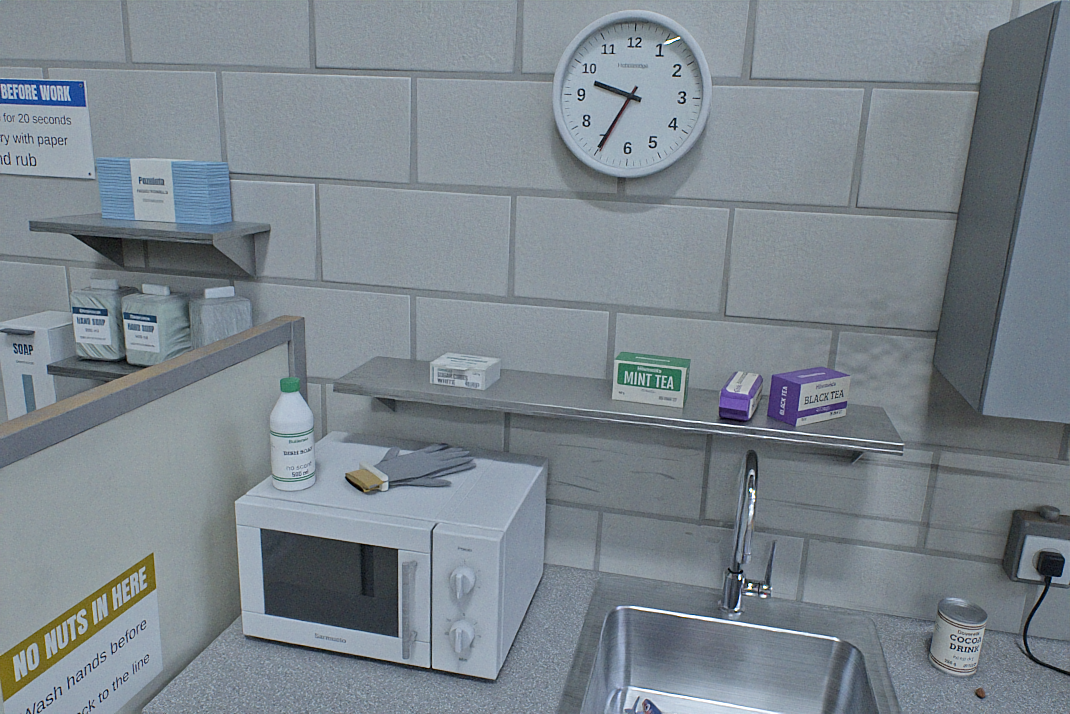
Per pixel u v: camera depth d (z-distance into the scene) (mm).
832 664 1519
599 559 1716
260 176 1671
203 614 1489
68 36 1688
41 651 1119
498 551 1276
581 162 1520
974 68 1342
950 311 1385
